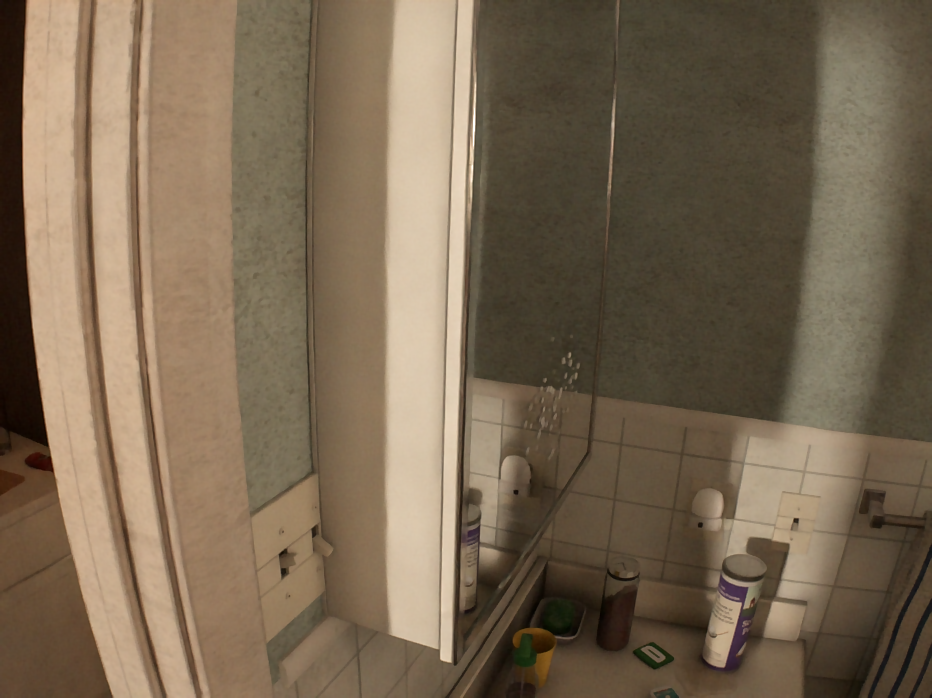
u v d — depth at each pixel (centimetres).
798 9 96.9
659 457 122.2
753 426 114.2
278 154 47.6
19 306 164.9
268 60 44.6
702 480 119.7
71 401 39.8
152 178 35.9
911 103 93.7
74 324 38.1
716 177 108.3
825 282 105.5
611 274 118.2
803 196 103.8
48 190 36.7
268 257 48.3
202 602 43.5
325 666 62.1
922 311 100.2
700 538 122.1
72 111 34.7
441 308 49.3
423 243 48.7
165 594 42.4
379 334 51.6
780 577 118.6
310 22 48.1
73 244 36.7
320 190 50.7
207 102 37.8
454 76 45.3
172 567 42.0
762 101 102.7
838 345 106.8
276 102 46.3
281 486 53.1
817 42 97.1
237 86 42.3
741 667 112.3
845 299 104.8
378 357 52.1
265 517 50.5
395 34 45.9
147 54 33.9
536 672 101.4
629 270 116.9
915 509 106.8
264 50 44.1
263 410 50.0
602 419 124.5
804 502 113.7
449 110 45.9
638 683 109.8
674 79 107.0
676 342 116.7
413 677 83.0
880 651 104.7
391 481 54.2
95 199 36.7
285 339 51.5
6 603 129.3
